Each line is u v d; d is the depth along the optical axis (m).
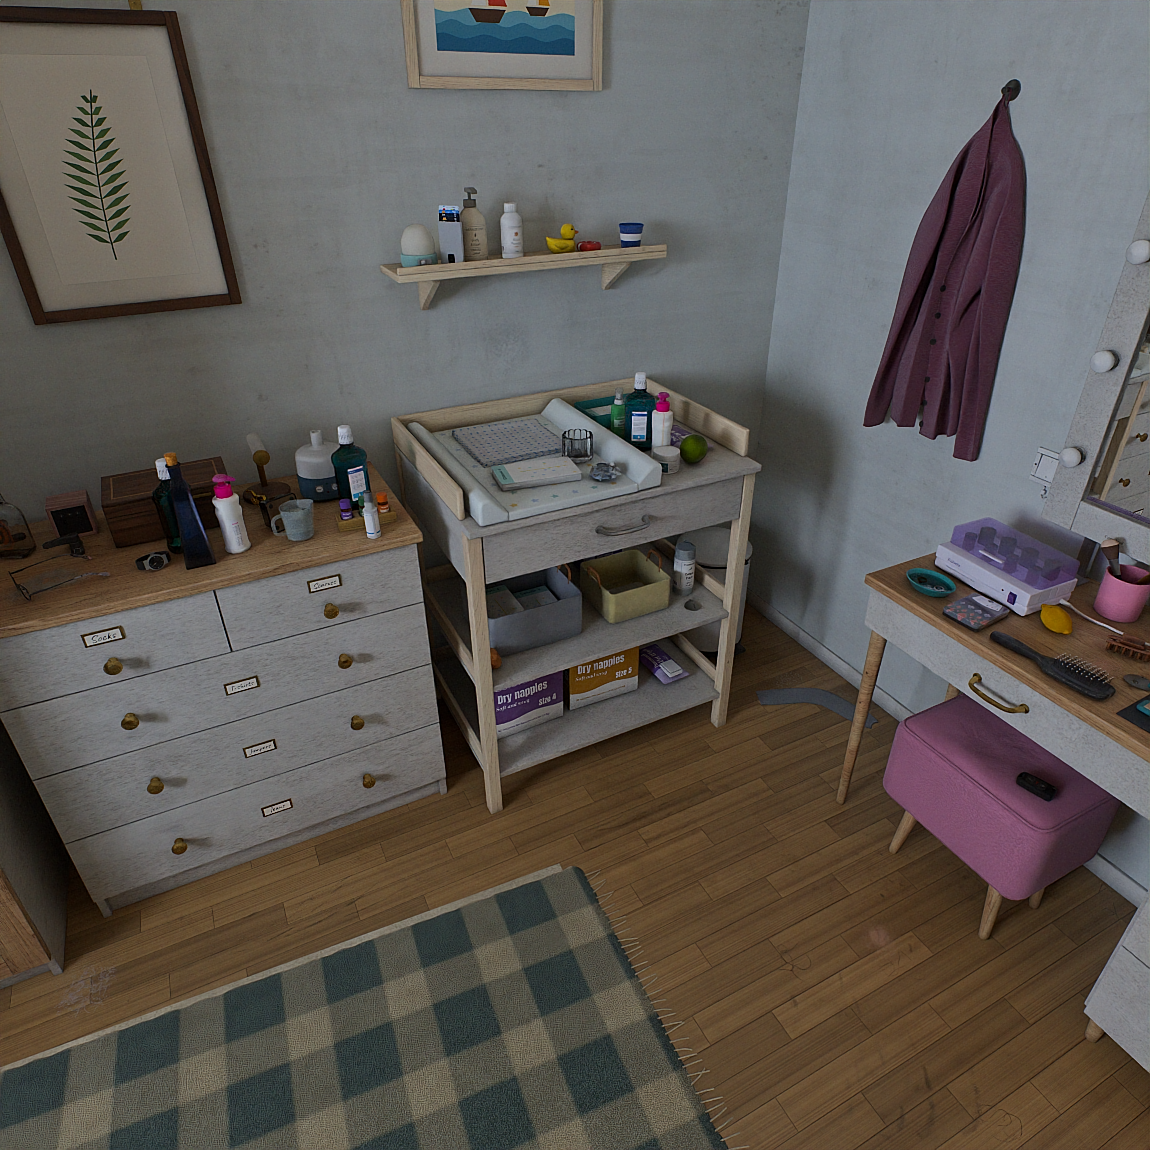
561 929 1.862
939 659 1.706
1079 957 1.800
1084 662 1.533
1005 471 1.959
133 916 1.905
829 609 2.677
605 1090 1.558
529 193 2.036
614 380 2.413
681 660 2.542
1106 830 1.715
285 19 1.641
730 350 2.564
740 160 2.269
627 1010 1.697
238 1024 1.674
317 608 1.761
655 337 2.410
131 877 1.860
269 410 1.986
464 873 2.006
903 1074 1.585
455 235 1.881
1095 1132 1.494
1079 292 1.699
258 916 1.903
